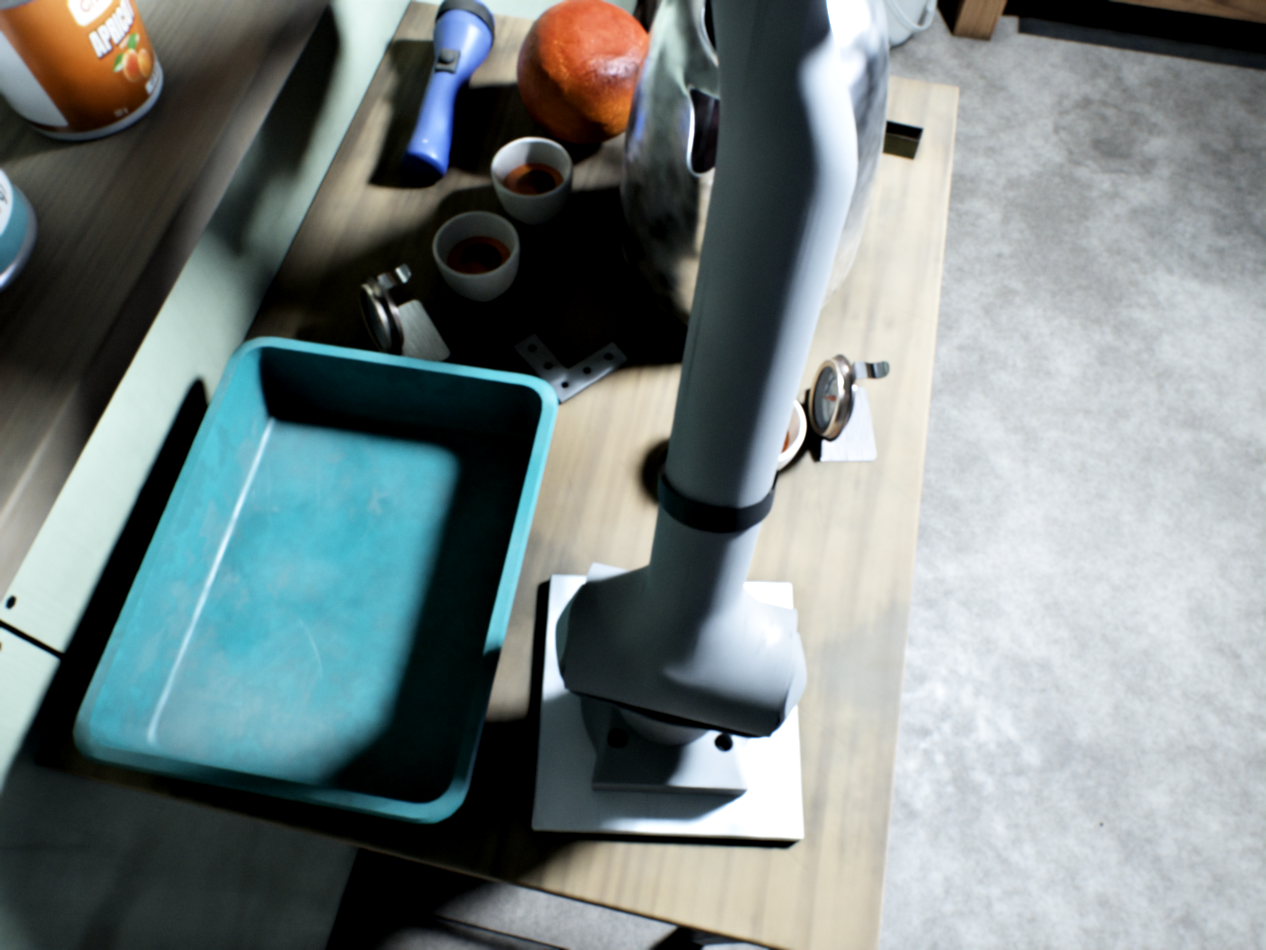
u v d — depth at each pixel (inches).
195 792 21.52
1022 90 82.12
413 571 23.85
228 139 13.53
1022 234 74.88
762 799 21.21
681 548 15.52
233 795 21.50
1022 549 62.76
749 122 10.76
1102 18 85.82
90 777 21.72
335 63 29.27
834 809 21.46
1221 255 74.05
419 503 24.70
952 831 54.78
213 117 13.49
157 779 21.65
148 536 24.39
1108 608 60.95
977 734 57.29
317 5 15.23
